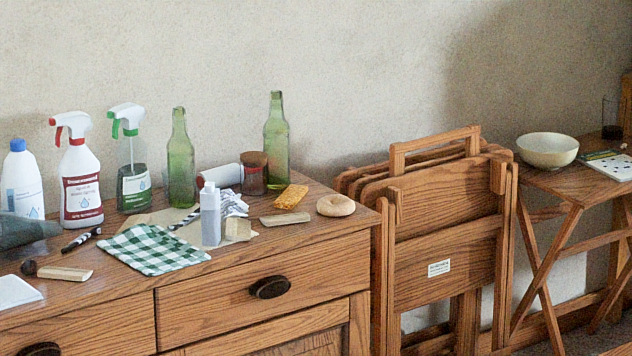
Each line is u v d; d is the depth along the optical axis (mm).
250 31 3386
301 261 3107
